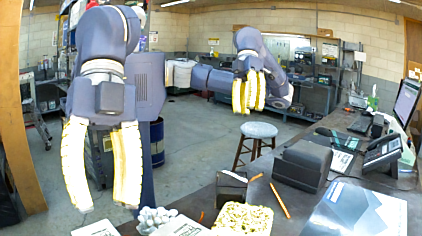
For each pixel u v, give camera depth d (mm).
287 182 701
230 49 6097
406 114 950
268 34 5225
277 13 4913
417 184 593
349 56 3985
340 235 454
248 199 638
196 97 6546
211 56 6401
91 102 251
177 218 404
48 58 4176
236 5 5634
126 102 287
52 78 4212
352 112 1669
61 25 2609
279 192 669
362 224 475
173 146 3395
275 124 4540
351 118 1492
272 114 5216
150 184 1203
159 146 2729
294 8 4562
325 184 697
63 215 1678
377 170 756
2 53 1147
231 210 483
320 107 4719
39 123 2747
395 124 947
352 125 1286
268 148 3442
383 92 3606
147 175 1172
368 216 501
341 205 573
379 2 2727
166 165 2844
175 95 6565
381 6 2896
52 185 2083
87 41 269
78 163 230
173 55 6874
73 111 234
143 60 959
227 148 3408
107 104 245
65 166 242
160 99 1050
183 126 4235
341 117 1503
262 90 652
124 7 295
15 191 1764
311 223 516
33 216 1519
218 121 4586
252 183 720
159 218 458
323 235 466
